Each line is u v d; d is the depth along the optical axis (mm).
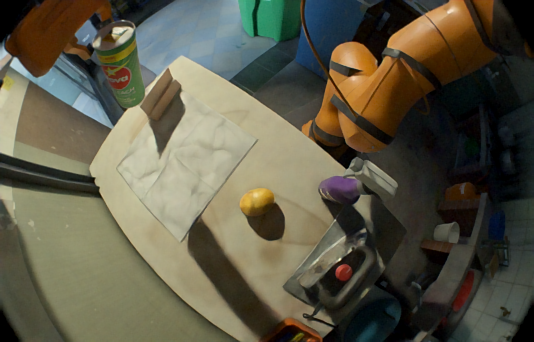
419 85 143
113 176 439
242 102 469
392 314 504
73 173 333
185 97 475
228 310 377
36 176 169
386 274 1101
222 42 1482
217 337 338
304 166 437
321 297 300
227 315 374
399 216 1179
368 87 210
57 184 251
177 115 465
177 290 385
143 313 250
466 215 819
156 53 1499
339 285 322
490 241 431
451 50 85
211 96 474
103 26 107
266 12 1146
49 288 88
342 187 310
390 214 413
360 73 235
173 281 389
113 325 161
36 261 90
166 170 438
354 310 560
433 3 593
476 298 406
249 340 358
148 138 456
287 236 410
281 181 432
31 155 178
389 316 477
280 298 383
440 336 464
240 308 378
